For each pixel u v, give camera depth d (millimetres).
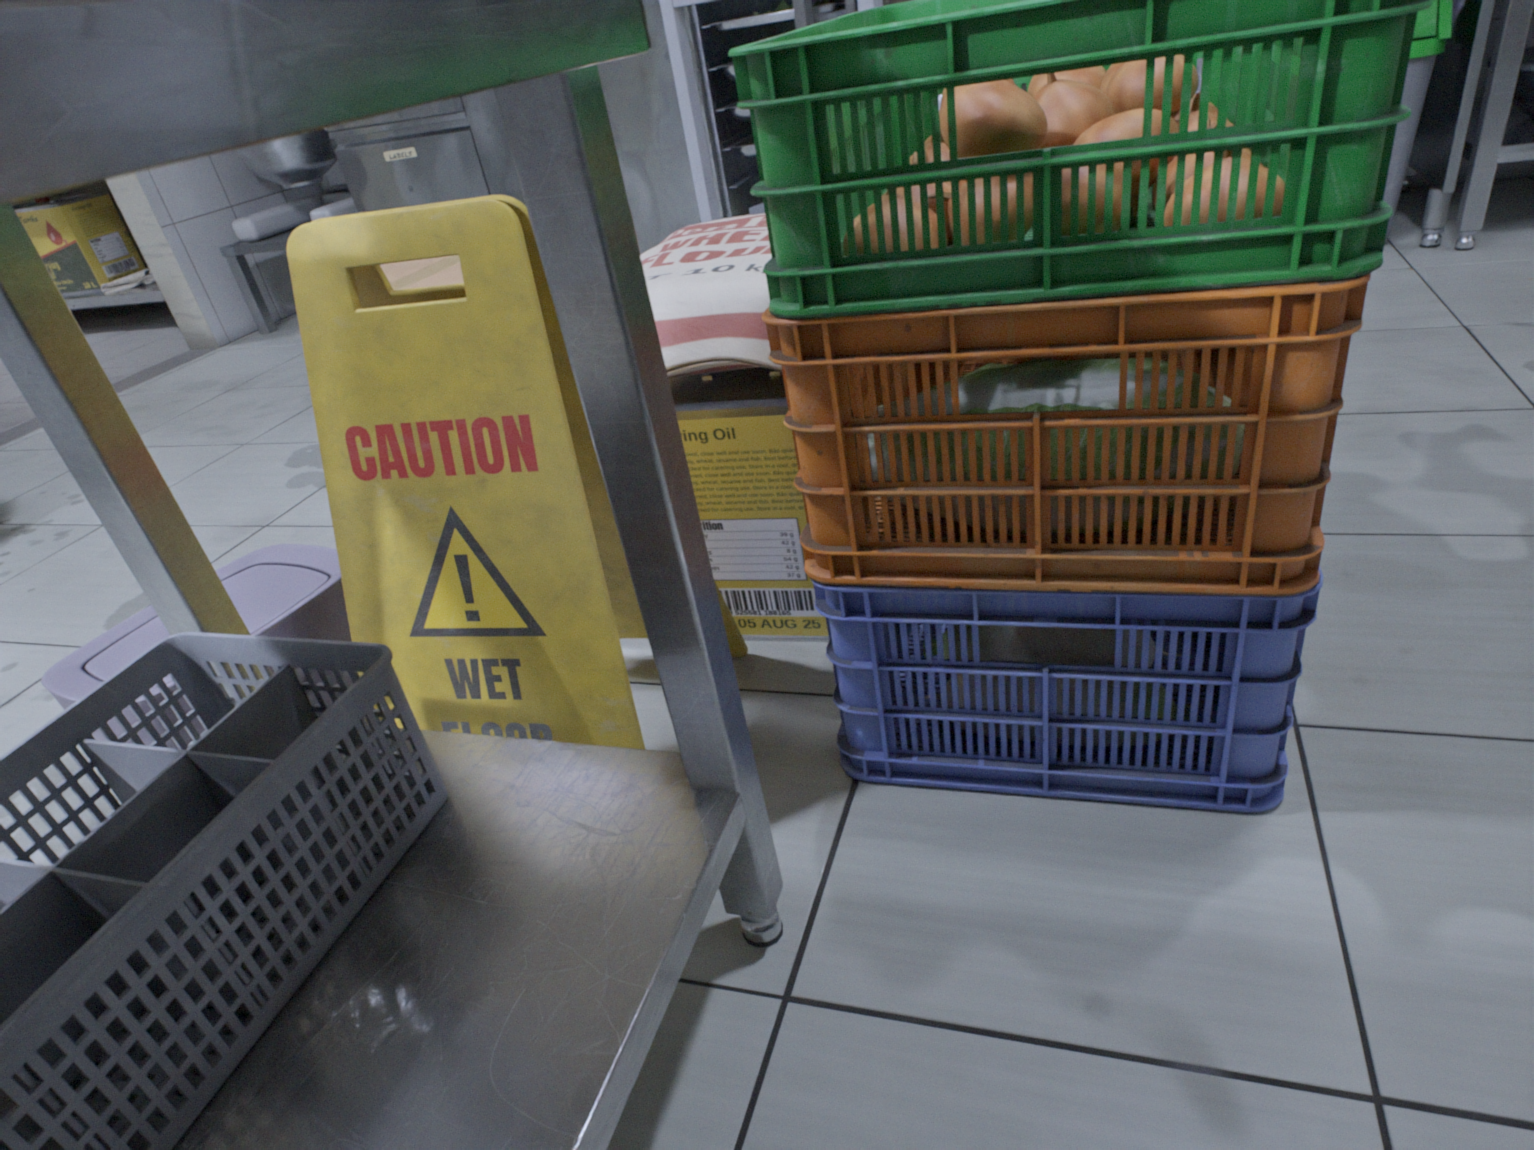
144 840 631
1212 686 826
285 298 3451
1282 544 733
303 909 685
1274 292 627
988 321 700
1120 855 864
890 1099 707
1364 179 597
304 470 2051
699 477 1122
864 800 970
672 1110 724
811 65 637
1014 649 1044
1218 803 883
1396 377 1629
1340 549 1221
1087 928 805
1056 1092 693
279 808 603
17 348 673
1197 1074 689
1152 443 717
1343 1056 685
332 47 299
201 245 3125
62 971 476
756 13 2384
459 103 2585
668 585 628
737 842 724
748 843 755
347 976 631
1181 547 757
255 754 713
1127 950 782
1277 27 554
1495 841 818
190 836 663
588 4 442
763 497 1117
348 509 884
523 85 472
